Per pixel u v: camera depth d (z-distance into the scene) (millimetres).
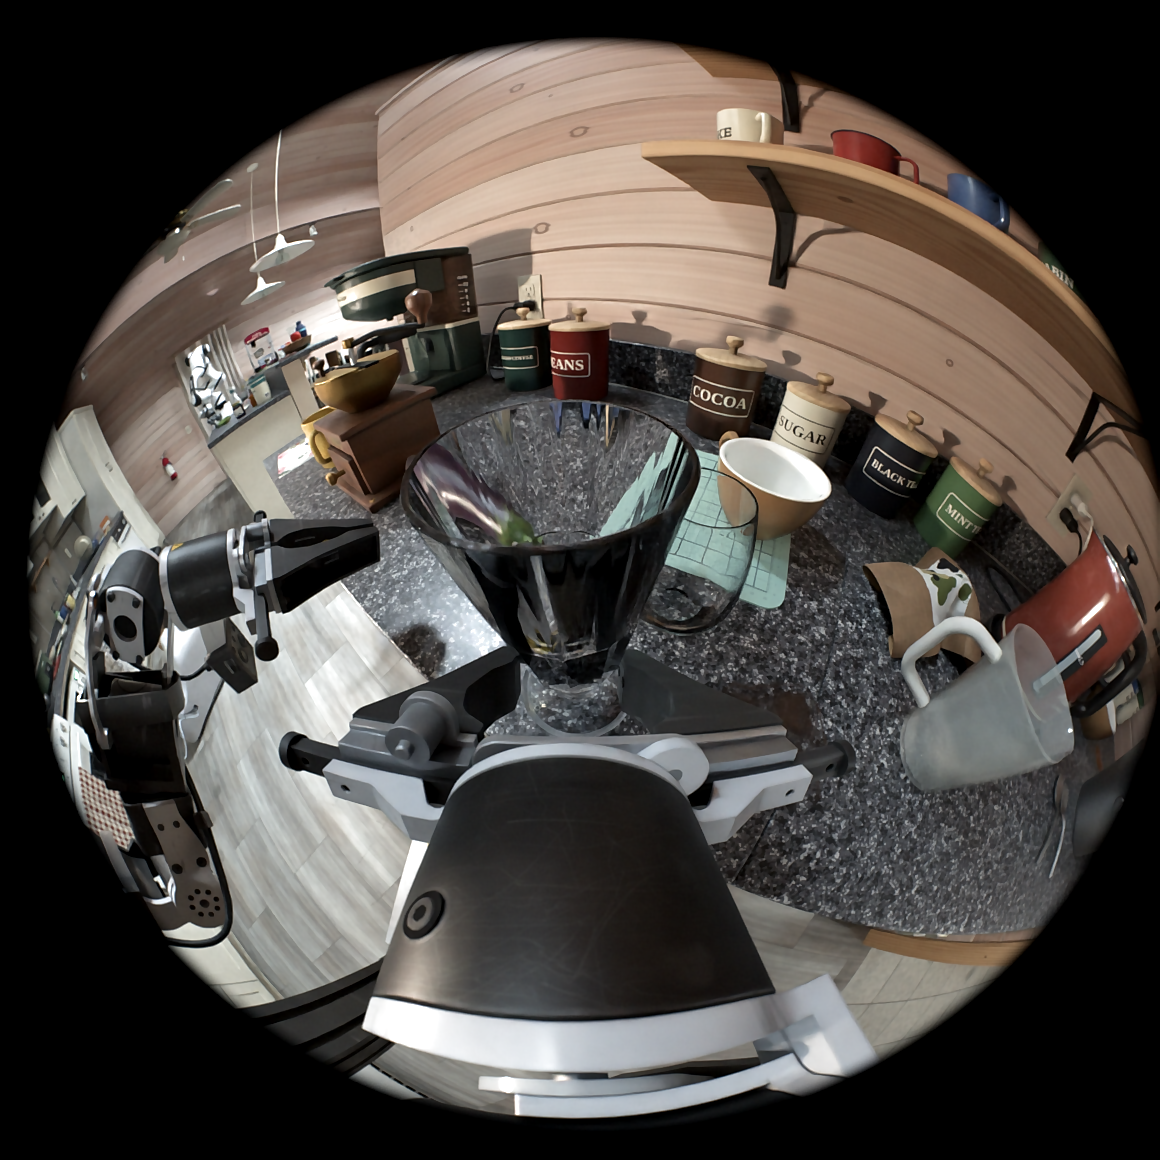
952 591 205
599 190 289
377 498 343
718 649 239
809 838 147
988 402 210
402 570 286
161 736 63
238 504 2041
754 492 249
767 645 240
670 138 155
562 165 252
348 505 357
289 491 399
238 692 140
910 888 98
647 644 242
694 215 278
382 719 80
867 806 152
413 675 1137
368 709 83
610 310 495
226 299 1059
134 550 66
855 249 196
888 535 332
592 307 506
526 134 184
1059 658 101
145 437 1074
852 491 375
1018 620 170
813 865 134
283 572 133
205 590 101
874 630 245
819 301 297
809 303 309
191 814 63
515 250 455
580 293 491
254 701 968
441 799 69
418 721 67
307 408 1355
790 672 225
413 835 55
